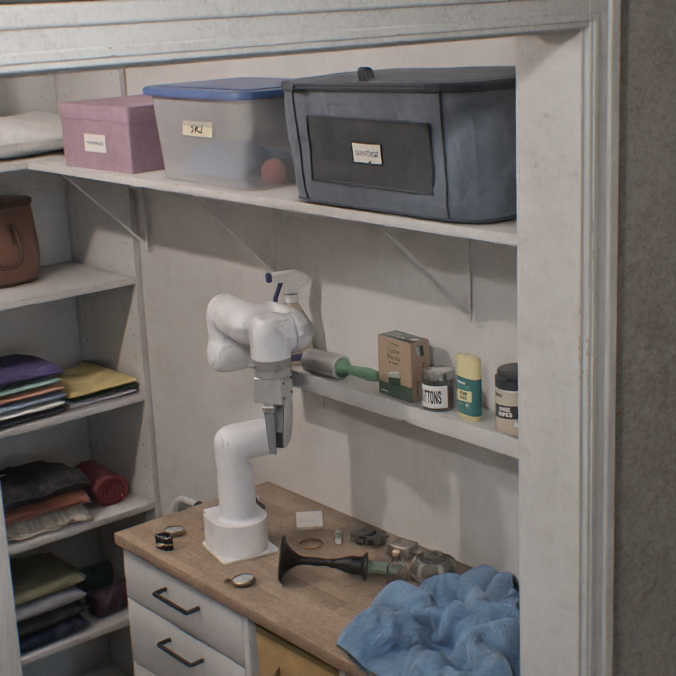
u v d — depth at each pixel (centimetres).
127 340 358.8
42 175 362.4
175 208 330.3
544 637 212.0
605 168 188.9
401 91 210.5
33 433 376.4
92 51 132.1
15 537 340.3
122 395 356.8
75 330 379.6
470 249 251.4
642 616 216.8
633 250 198.4
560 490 202.7
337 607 253.7
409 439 276.8
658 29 193.2
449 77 207.2
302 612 252.3
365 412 286.6
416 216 216.1
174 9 137.2
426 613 234.4
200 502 346.4
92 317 372.0
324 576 267.4
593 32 182.1
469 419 248.8
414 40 160.7
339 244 282.1
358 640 230.3
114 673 400.8
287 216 294.5
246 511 277.1
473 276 252.2
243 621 260.7
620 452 205.0
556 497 203.6
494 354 252.0
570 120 186.7
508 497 256.8
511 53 233.6
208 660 274.9
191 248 328.1
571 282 192.6
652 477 211.9
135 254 347.1
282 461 315.4
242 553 276.7
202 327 331.5
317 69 276.2
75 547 392.2
